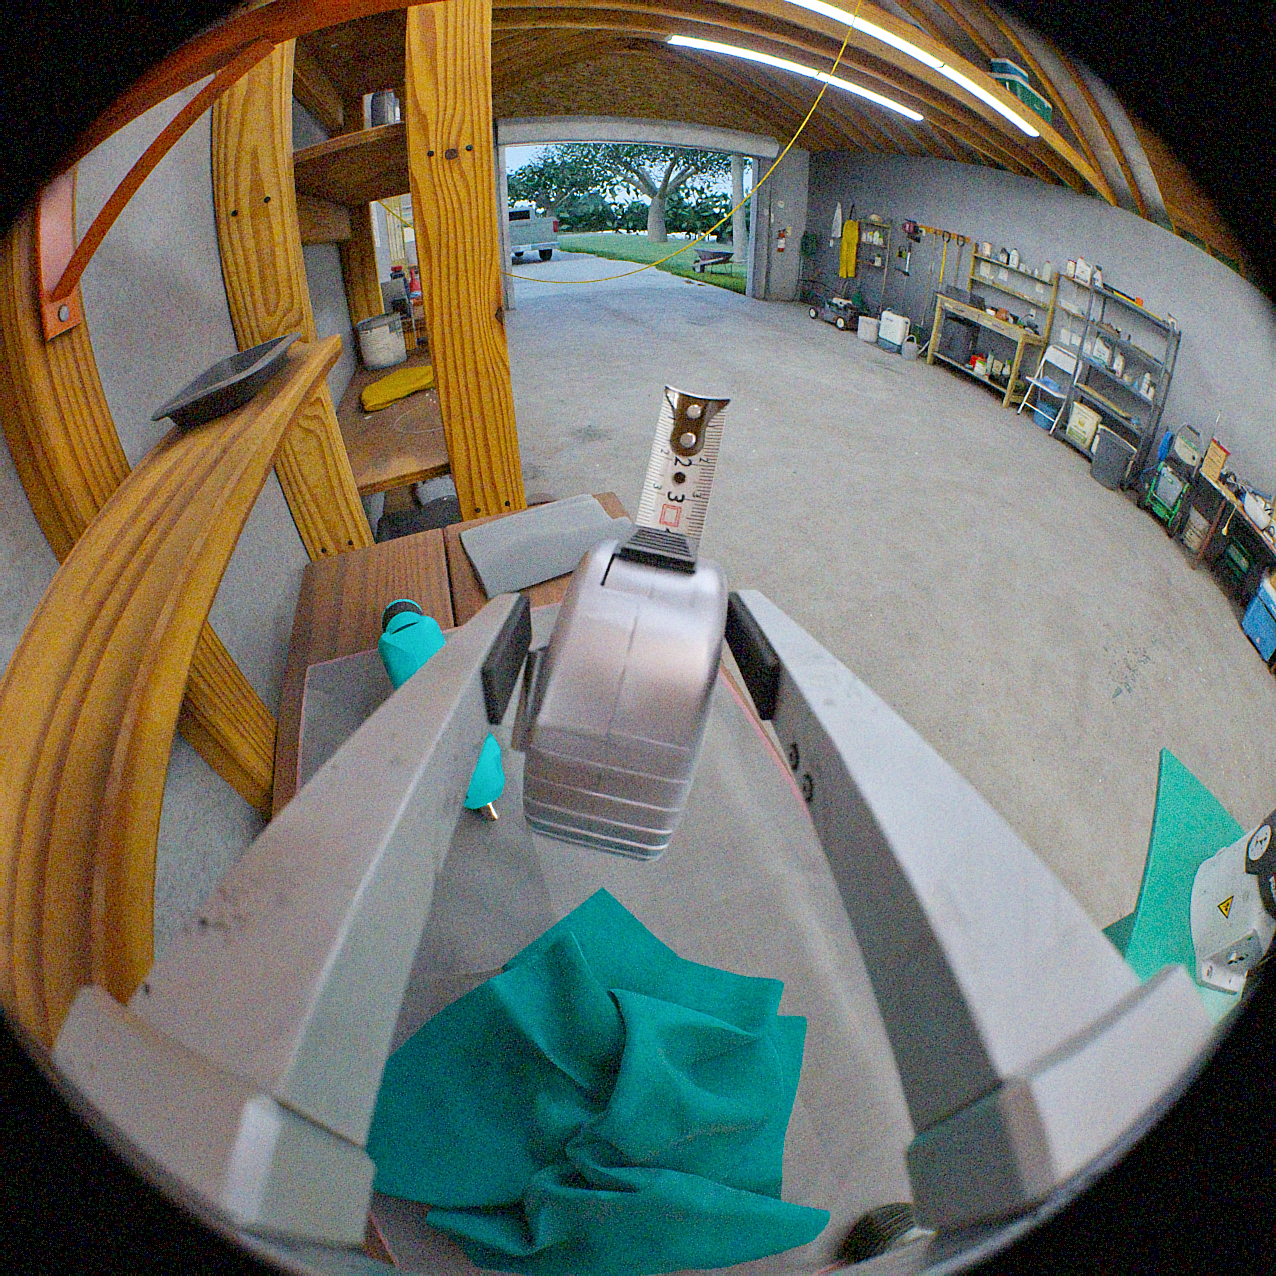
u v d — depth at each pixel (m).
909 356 4.573
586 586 0.086
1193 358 1.684
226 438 0.185
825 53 1.453
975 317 3.688
